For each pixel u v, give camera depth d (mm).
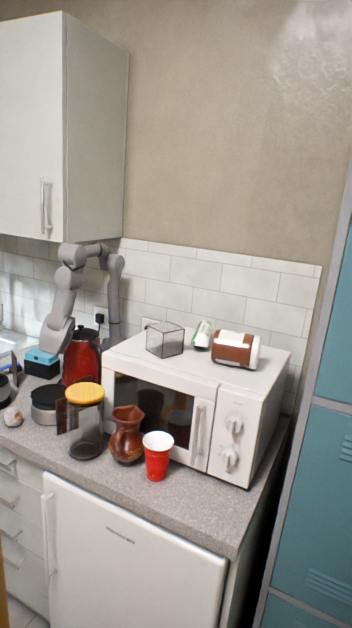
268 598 1012
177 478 994
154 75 1260
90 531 1024
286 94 1094
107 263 1345
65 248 1144
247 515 891
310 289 1193
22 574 1337
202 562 860
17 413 1140
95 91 1175
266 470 1049
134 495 925
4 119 1180
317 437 837
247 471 939
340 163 1075
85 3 1309
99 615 1107
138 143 1347
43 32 1040
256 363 1012
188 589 904
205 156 1249
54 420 1161
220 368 1020
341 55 1010
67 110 1090
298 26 1039
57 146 1112
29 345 1733
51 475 1057
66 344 1230
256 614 1046
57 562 1139
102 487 955
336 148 1070
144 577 968
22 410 1237
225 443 948
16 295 1829
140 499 915
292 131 1111
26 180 1199
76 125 1135
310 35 1031
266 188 1185
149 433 992
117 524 964
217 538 824
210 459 982
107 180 1321
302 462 869
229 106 1175
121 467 1017
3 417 1191
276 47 1076
